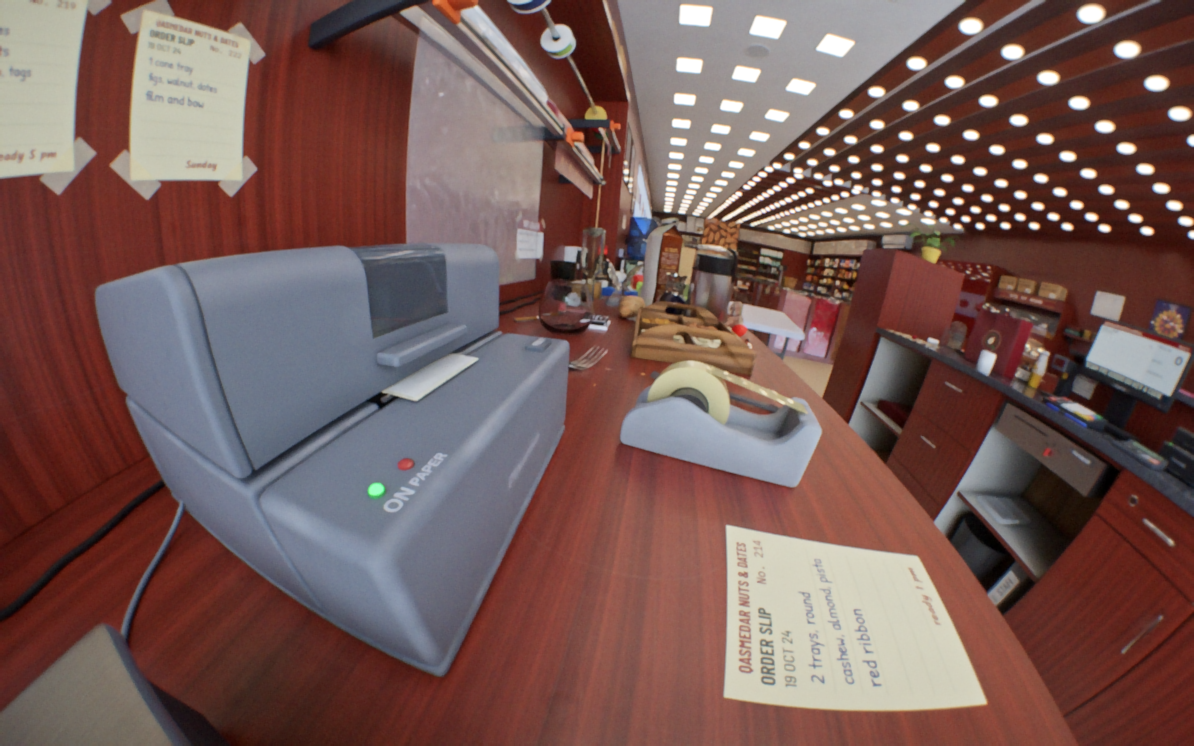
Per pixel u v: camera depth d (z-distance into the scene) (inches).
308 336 3.47
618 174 52.24
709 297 26.31
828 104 75.94
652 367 17.78
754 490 8.56
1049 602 12.49
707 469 9.44
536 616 4.99
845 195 165.71
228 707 2.13
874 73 53.65
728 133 125.83
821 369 147.89
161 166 4.61
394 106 13.31
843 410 68.42
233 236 8.02
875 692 3.16
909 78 45.71
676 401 9.22
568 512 7.50
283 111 7.95
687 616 5.09
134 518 3.99
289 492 2.82
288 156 9.06
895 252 51.02
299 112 8.63
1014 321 28.58
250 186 8.01
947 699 2.54
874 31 36.78
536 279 41.36
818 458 10.19
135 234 4.56
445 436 4.28
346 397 4.30
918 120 62.30
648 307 27.34
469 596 4.35
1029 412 22.13
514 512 6.23
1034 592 14.79
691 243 418.97
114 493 4.21
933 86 43.33
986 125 43.73
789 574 5.82
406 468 3.53
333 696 2.99
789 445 8.23
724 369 18.27
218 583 3.81
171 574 3.44
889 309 55.80
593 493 8.20
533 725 3.28
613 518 7.42
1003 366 30.90
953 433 34.37
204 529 4.71
